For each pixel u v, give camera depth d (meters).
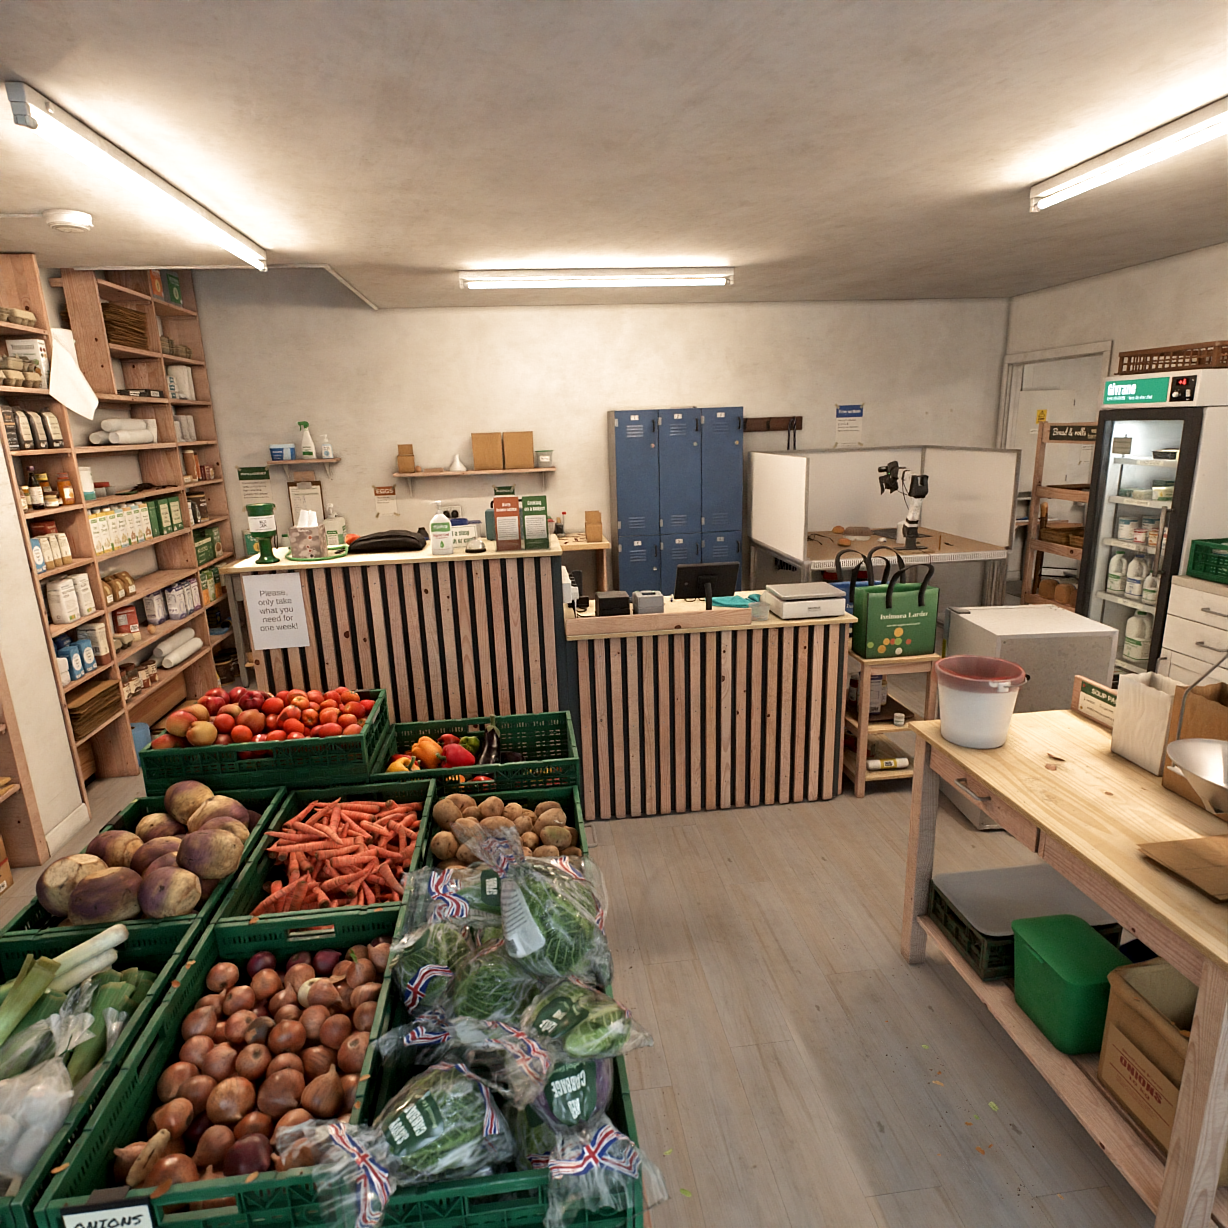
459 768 2.229
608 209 3.017
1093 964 1.843
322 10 1.522
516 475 5.675
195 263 3.719
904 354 5.795
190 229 3.104
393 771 2.239
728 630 3.248
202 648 4.981
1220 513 3.680
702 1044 2.170
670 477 5.372
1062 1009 1.846
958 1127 1.893
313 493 5.496
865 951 2.523
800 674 3.337
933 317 5.753
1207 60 1.879
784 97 2.013
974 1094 1.983
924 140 2.367
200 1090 1.269
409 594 3.052
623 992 2.378
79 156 2.026
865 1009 2.278
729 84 1.923
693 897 2.839
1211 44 1.795
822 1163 1.814
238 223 3.039
